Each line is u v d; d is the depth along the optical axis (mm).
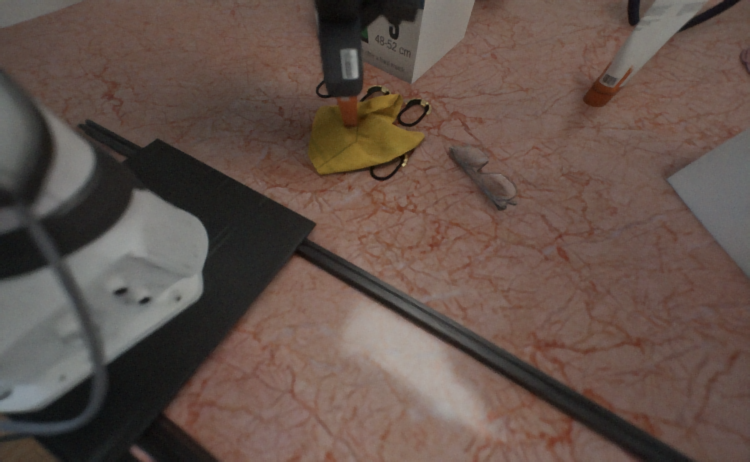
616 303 356
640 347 333
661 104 527
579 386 312
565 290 362
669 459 274
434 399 303
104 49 591
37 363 271
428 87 560
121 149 442
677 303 357
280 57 601
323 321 340
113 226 251
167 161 425
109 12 650
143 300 289
